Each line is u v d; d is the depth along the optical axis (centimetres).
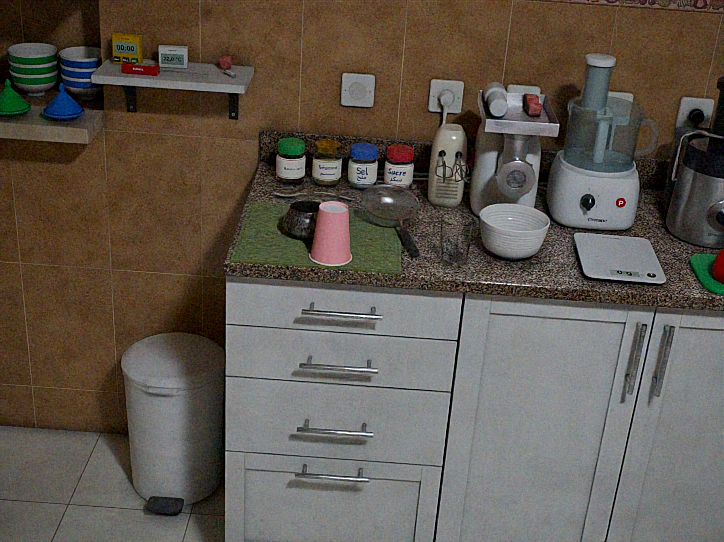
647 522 237.6
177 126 260.3
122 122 260.4
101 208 271.2
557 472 232.2
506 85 252.5
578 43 247.2
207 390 262.8
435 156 236.7
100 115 255.9
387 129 258.6
